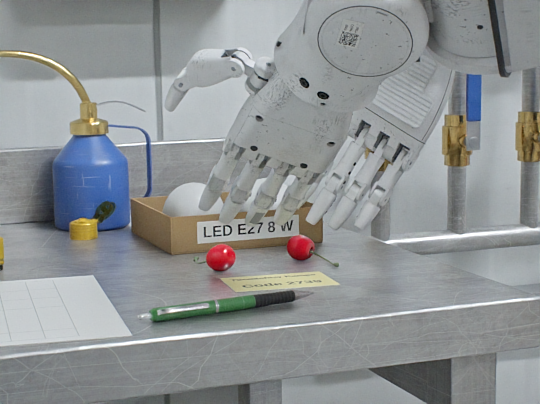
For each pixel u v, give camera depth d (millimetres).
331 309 876
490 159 1517
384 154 1026
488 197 1523
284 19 1393
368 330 858
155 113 1352
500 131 1517
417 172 1482
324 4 741
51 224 1283
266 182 941
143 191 1338
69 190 1225
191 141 1351
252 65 867
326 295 922
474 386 933
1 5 1275
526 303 904
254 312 870
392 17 736
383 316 862
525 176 1450
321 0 743
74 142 1235
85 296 928
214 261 1010
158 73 1347
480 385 934
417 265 1033
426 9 765
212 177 940
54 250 1130
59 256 1099
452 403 928
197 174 1358
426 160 1484
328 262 1052
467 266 1525
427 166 1486
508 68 761
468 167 1507
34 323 844
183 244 1099
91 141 1232
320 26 750
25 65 1293
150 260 1073
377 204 1025
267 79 860
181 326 833
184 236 1098
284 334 835
